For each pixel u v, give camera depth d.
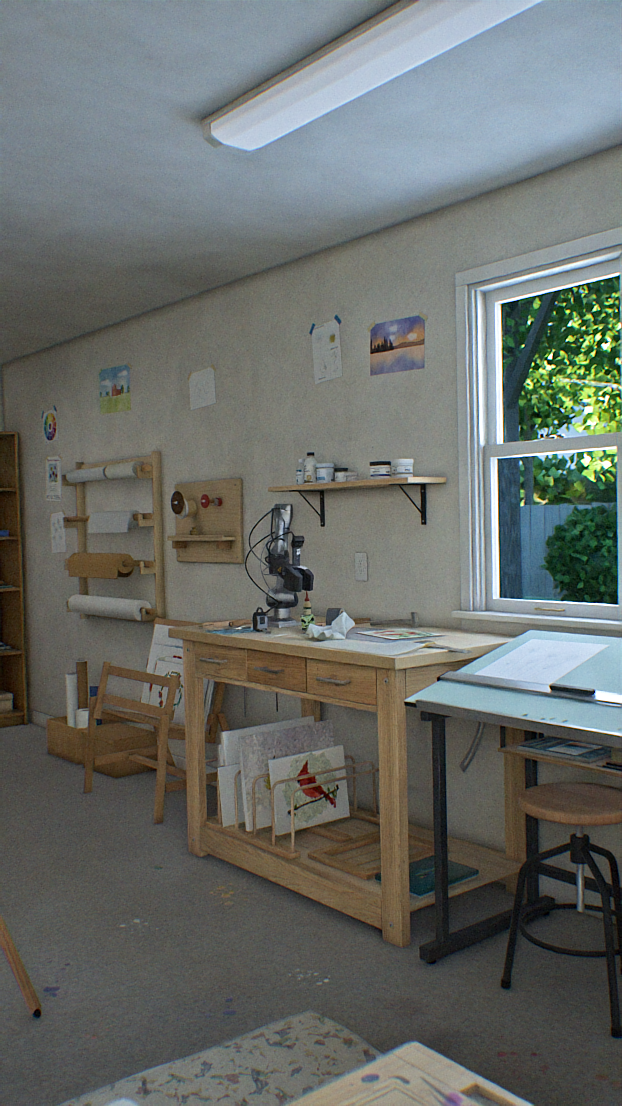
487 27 2.186
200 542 4.966
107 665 4.934
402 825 3.034
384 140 2.975
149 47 2.362
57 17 2.213
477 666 3.039
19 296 4.856
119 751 5.184
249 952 3.037
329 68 2.390
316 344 4.228
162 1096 2.279
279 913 3.335
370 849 3.599
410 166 3.199
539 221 3.308
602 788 2.765
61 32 2.281
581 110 2.789
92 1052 2.480
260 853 3.599
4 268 4.329
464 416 3.586
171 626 4.971
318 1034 2.538
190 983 2.841
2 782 5.151
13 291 4.751
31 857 3.964
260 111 2.620
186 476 5.074
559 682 2.764
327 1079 2.333
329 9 2.207
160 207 3.551
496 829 3.568
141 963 2.979
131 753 5.050
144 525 5.208
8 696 6.663
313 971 2.898
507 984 2.762
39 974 2.921
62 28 2.263
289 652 3.348
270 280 4.459
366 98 2.676
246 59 2.435
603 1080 2.304
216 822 3.907
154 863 3.859
